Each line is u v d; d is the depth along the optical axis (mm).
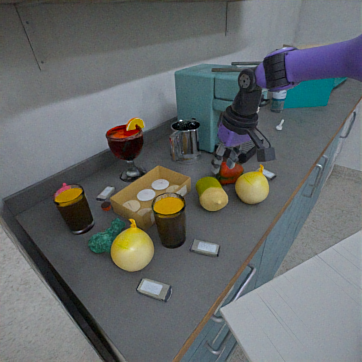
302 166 772
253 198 595
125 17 758
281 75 321
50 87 661
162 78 971
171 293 445
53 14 607
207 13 1038
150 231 582
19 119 630
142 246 455
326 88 1174
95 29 700
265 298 408
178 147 772
